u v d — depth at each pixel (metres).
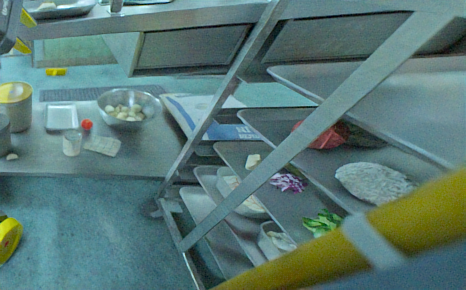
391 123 0.320
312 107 0.514
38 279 0.802
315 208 0.458
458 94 0.352
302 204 0.468
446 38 0.491
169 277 0.761
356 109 0.352
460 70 0.401
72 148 0.947
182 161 0.692
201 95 1.074
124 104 1.208
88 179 1.137
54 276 0.804
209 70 0.590
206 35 0.550
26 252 0.883
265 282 0.190
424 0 0.235
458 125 0.303
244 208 0.561
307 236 0.419
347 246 0.137
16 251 0.891
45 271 0.821
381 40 0.509
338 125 0.409
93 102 1.335
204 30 0.543
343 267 0.140
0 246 0.757
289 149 0.370
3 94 1.104
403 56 0.249
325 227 0.404
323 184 0.357
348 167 0.372
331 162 0.411
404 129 0.308
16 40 0.356
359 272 0.135
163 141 0.998
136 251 0.839
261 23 0.420
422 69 0.412
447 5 0.221
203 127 0.593
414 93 0.366
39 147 1.065
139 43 0.557
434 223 0.106
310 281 0.159
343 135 0.402
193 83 1.782
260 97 1.526
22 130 1.178
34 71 2.374
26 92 1.092
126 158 0.943
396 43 0.254
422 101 0.349
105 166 0.921
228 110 0.548
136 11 0.483
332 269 0.145
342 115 0.303
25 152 1.048
